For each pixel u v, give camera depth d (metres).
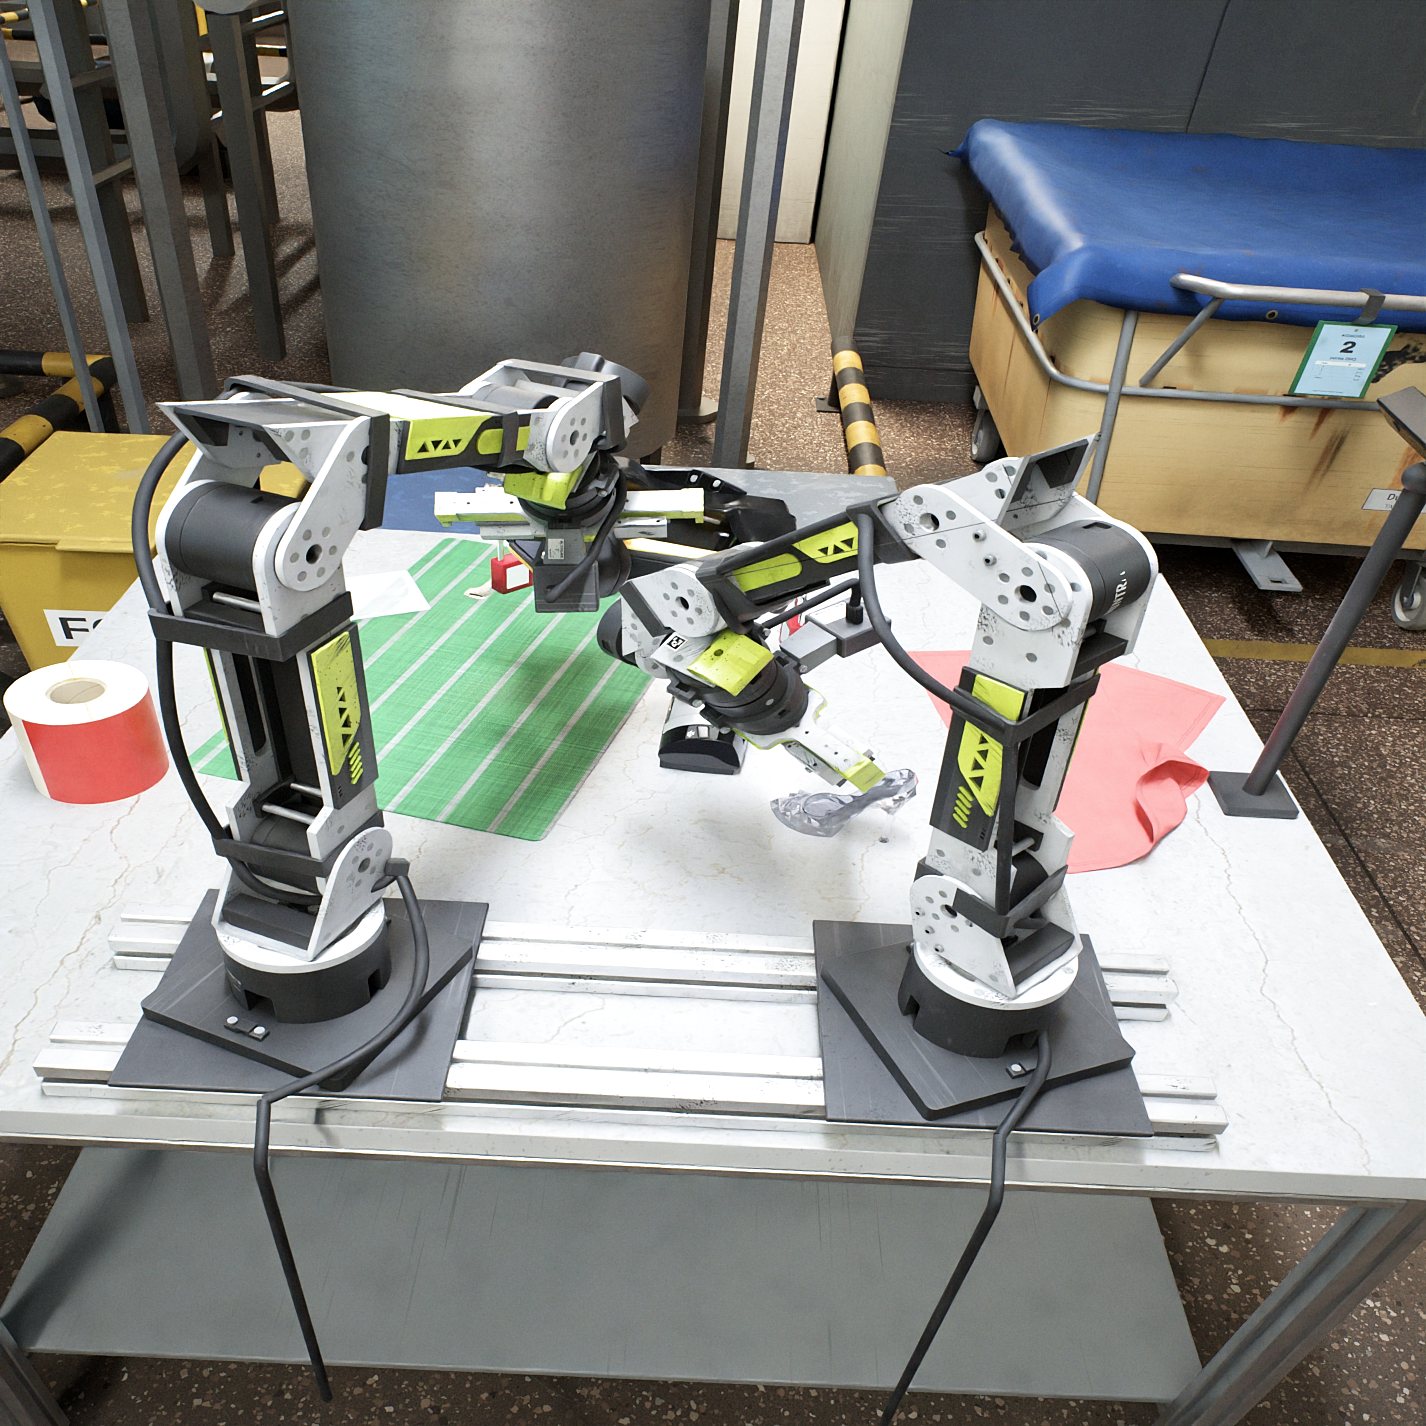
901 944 0.898
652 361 2.594
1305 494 2.599
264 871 0.772
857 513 0.661
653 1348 1.206
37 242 4.988
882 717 1.239
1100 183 2.958
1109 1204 1.366
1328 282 2.213
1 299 4.372
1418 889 2.153
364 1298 1.231
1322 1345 1.461
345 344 2.555
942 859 0.763
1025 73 3.379
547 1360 1.190
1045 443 2.612
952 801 0.729
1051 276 2.220
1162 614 1.449
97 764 1.034
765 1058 0.829
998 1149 0.759
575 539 0.920
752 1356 1.205
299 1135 0.820
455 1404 1.352
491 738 1.171
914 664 0.641
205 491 0.612
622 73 2.154
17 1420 1.230
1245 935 1.007
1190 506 2.633
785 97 1.996
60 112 2.177
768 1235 1.312
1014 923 0.749
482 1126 0.816
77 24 3.637
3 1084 0.822
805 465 3.544
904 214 3.638
